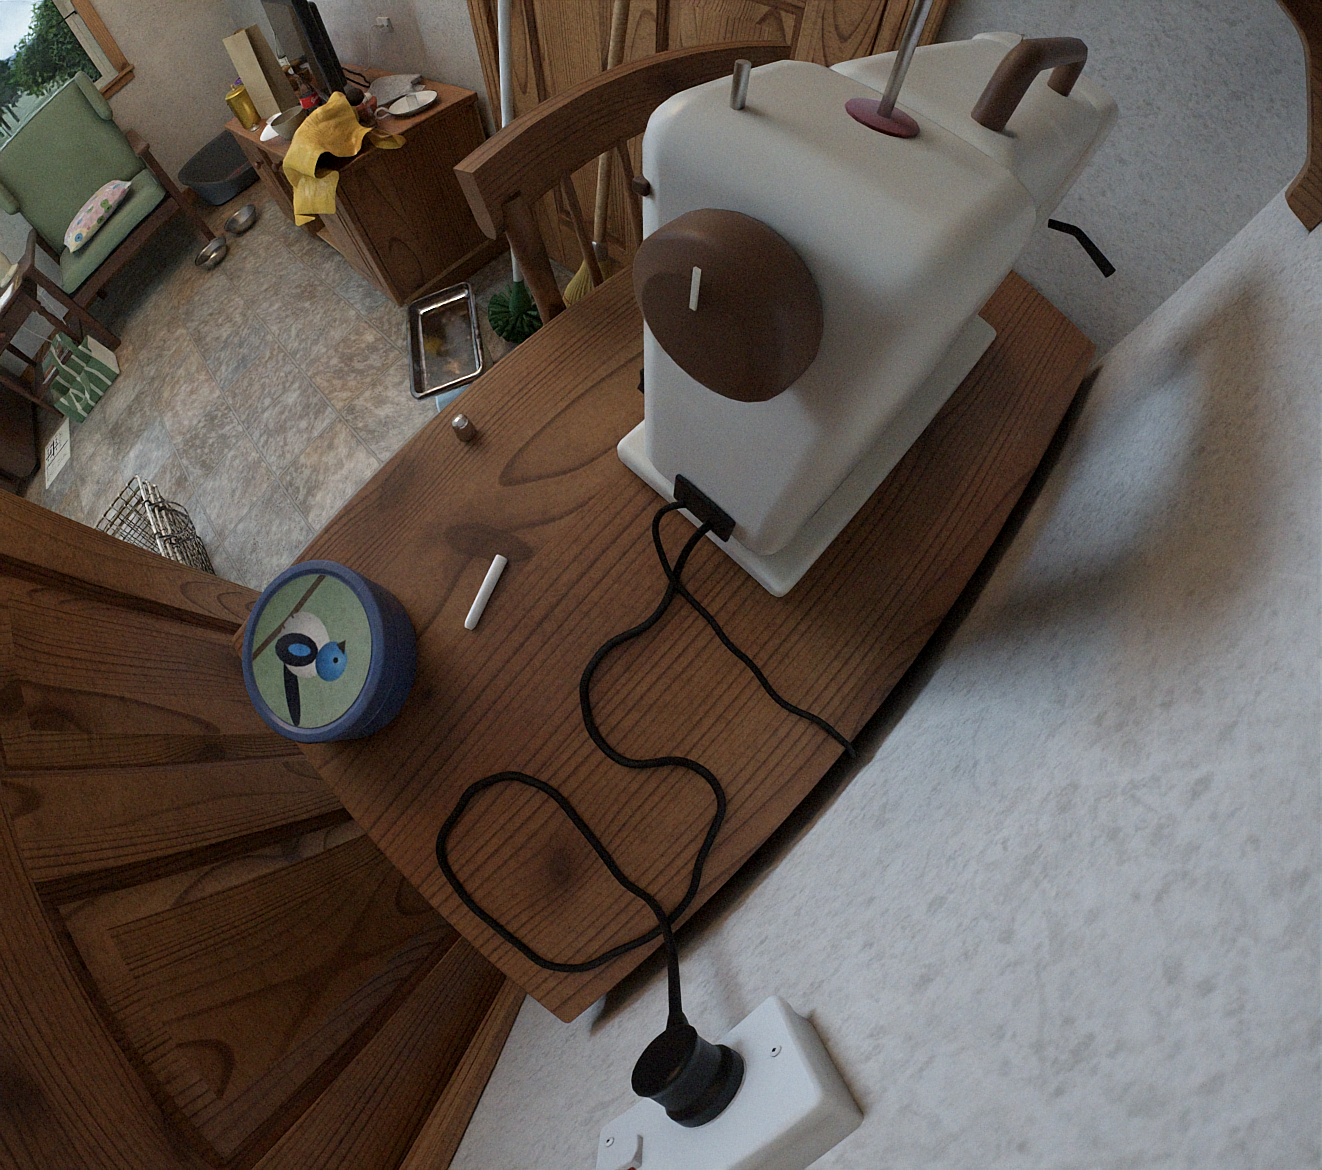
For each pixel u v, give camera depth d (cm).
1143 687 15.8
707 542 39.6
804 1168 10.5
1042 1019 9.5
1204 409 21.1
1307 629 8.5
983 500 41.0
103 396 129.3
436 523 39.6
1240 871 7.0
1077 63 11.5
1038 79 14.3
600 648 37.3
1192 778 10.7
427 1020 45.3
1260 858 6.6
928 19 29.2
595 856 34.7
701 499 32.4
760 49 35.4
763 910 31.1
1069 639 23.8
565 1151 19.3
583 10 53.2
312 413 124.8
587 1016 36.2
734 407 22.2
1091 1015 8.2
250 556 115.8
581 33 58.4
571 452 41.0
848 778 37.7
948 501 40.8
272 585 32.5
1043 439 42.7
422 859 34.2
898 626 38.5
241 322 133.6
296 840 51.7
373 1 66.1
